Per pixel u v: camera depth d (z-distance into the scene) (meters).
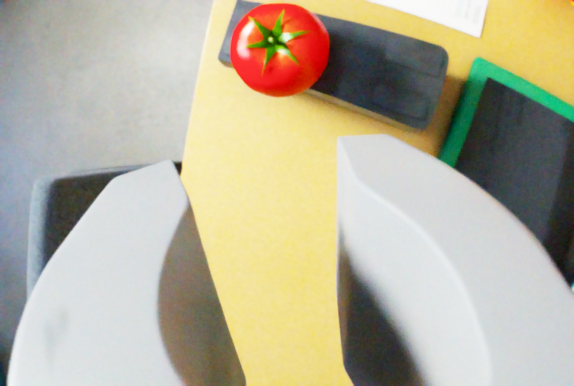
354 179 0.078
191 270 0.073
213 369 0.083
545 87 0.305
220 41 0.343
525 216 0.314
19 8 1.161
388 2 0.315
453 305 0.054
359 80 0.268
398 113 0.268
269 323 0.376
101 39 1.129
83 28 1.133
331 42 0.267
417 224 0.063
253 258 0.368
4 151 1.250
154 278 0.057
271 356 0.381
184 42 1.093
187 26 1.084
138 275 0.058
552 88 0.304
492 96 0.304
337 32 0.265
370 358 0.098
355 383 0.116
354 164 0.083
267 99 0.345
